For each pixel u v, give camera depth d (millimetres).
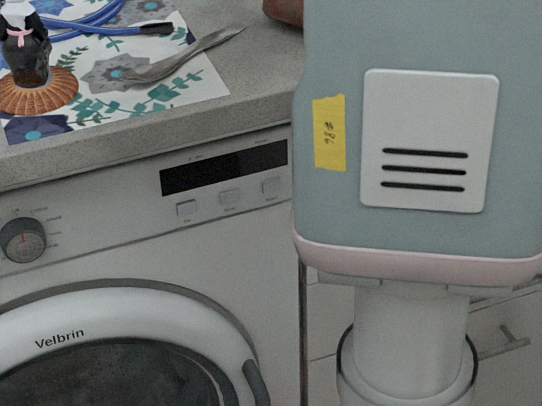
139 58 1085
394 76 610
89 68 1073
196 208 1128
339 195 673
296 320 1313
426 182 653
